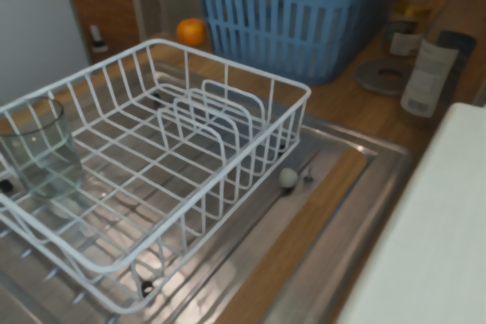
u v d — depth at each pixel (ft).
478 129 0.783
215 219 1.433
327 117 1.935
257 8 3.190
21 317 1.132
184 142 1.806
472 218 0.603
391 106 2.006
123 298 1.191
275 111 1.970
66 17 5.725
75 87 2.189
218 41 2.369
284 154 1.627
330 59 2.063
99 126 1.912
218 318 1.125
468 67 2.324
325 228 1.371
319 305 1.140
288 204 1.490
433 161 0.708
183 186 1.574
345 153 1.711
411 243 0.566
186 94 2.035
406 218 0.603
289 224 1.395
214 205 1.489
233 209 1.385
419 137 1.796
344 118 1.926
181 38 2.549
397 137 1.798
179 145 1.714
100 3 12.273
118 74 2.310
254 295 1.180
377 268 0.534
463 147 0.739
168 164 1.683
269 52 2.506
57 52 5.809
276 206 1.482
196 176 1.620
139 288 1.047
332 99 2.069
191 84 2.199
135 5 7.219
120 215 1.371
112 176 1.625
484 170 0.688
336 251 1.294
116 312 1.147
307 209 1.452
